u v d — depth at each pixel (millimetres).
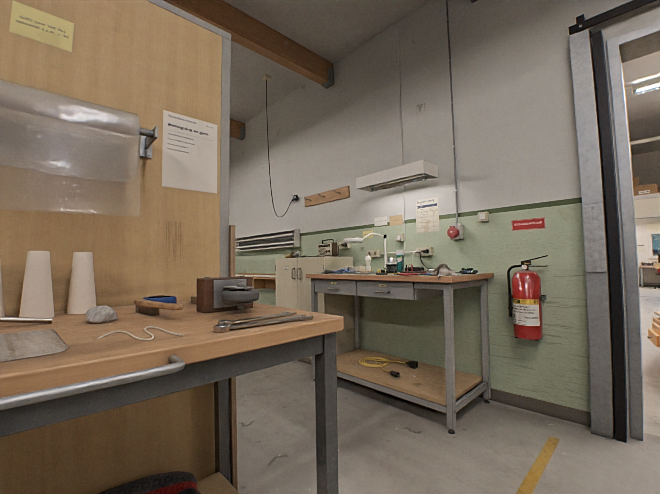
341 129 3348
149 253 1109
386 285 2116
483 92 2282
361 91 3153
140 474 1049
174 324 699
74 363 418
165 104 1167
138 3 1111
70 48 966
